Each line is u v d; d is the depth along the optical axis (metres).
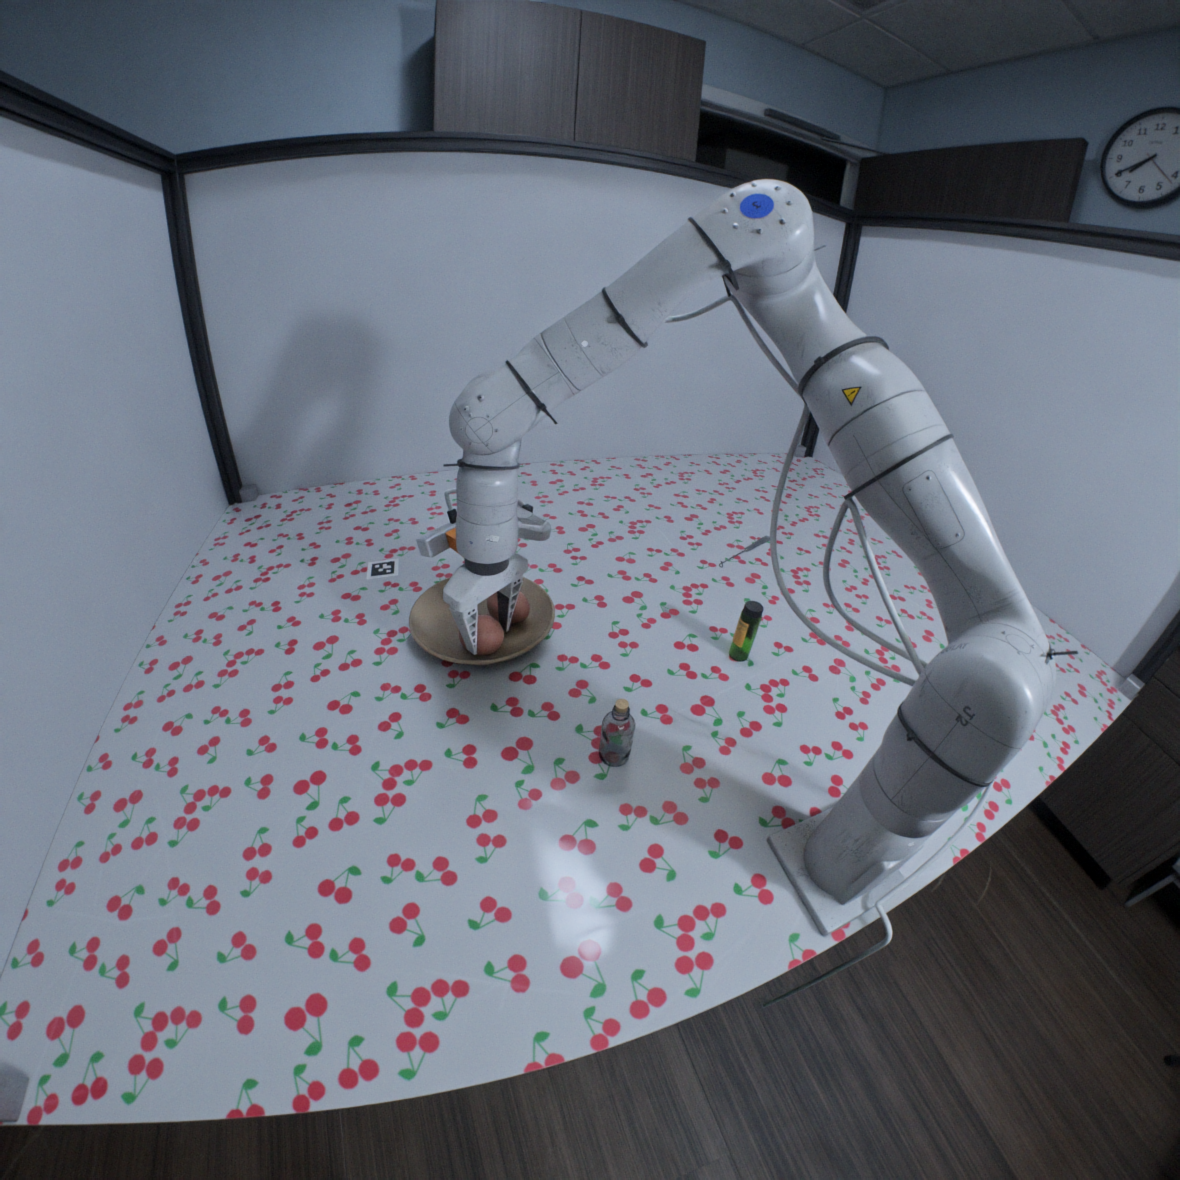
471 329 1.110
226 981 0.311
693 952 0.391
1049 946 0.822
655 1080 0.701
